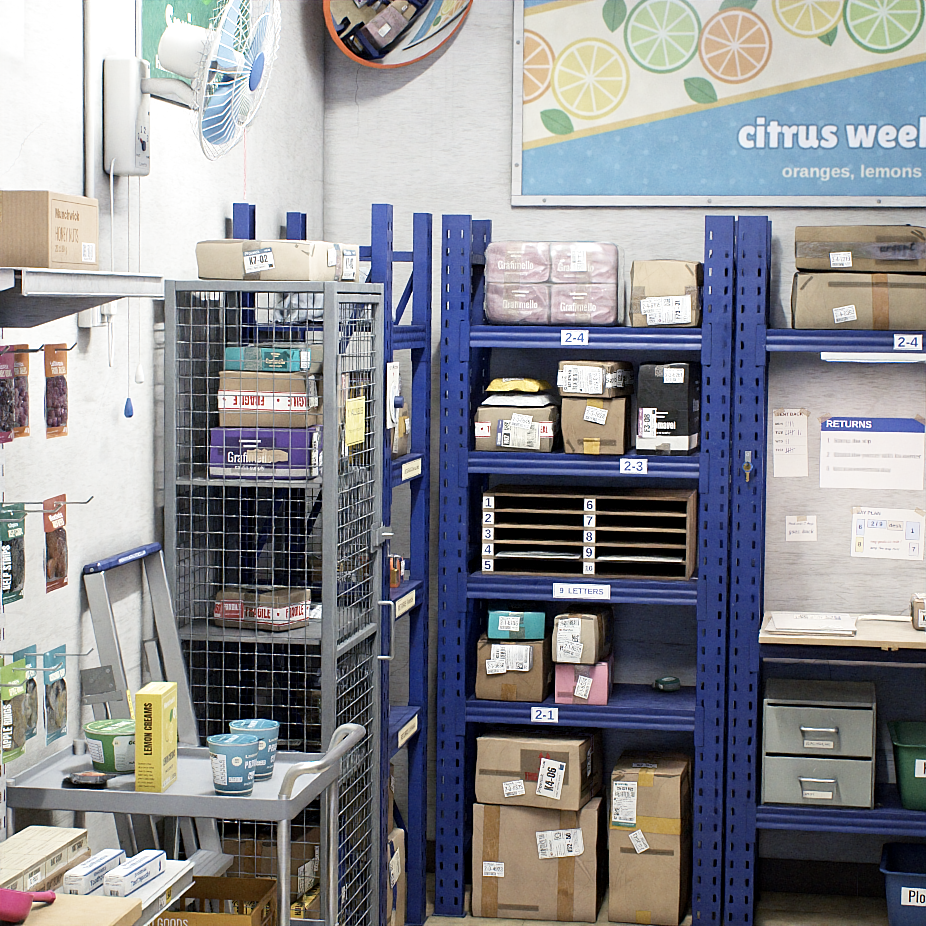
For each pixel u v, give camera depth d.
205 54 4.625
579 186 6.542
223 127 4.709
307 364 4.987
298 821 5.353
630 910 6.230
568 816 6.226
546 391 6.614
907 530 6.460
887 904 6.136
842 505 6.488
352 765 5.411
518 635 6.217
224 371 5.021
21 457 4.254
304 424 5.086
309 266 5.044
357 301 5.204
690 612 6.587
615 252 6.139
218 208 5.559
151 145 5.009
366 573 5.425
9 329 4.177
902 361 5.976
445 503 6.691
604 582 6.152
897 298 6.006
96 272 3.559
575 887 6.238
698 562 6.572
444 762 6.264
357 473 5.391
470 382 6.581
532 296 6.164
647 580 6.178
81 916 3.189
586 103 6.522
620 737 6.649
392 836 6.010
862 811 6.084
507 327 6.149
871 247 6.010
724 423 6.063
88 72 4.544
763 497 6.417
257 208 5.931
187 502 5.351
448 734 6.256
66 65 4.450
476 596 6.217
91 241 3.722
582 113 6.526
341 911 5.219
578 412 6.119
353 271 5.342
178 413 5.261
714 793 6.139
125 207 4.837
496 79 6.574
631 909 6.229
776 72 6.422
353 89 6.650
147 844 4.616
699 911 6.371
